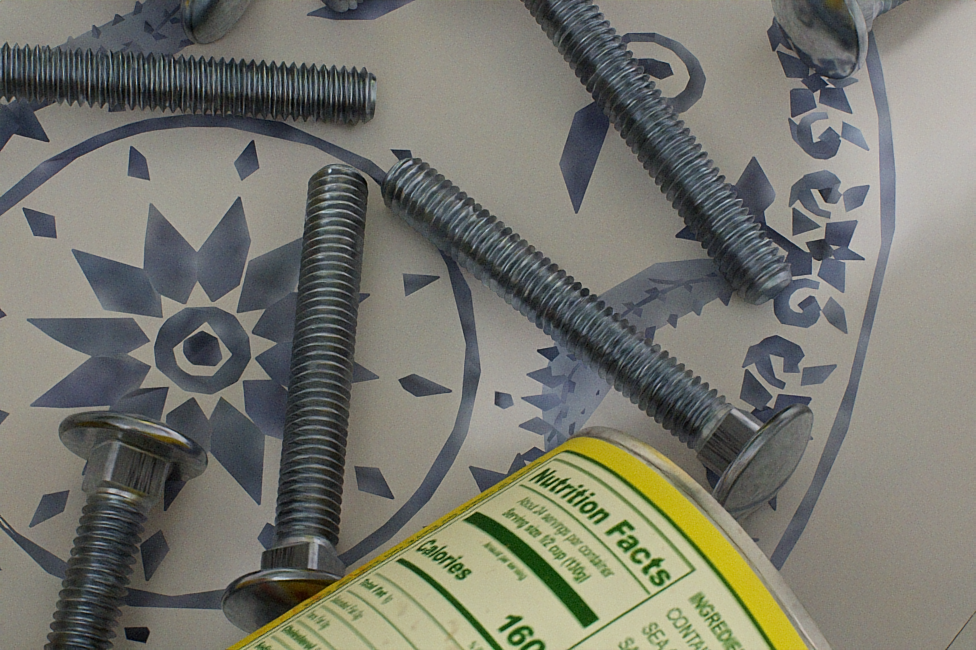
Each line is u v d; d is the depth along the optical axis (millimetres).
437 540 322
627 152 418
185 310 401
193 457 373
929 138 422
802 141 420
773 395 400
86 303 400
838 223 414
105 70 405
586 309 391
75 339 397
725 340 403
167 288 402
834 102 424
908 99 425
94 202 408
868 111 423
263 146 414
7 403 392
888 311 407
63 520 384
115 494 371
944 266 411
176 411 393
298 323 390
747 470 372
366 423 394
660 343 402
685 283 407
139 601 379
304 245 398
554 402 397
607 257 409
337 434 380
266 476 389
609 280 407
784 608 305
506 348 401
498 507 324
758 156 418
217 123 416
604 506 315
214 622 379
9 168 410
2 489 386
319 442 378
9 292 400
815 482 393
